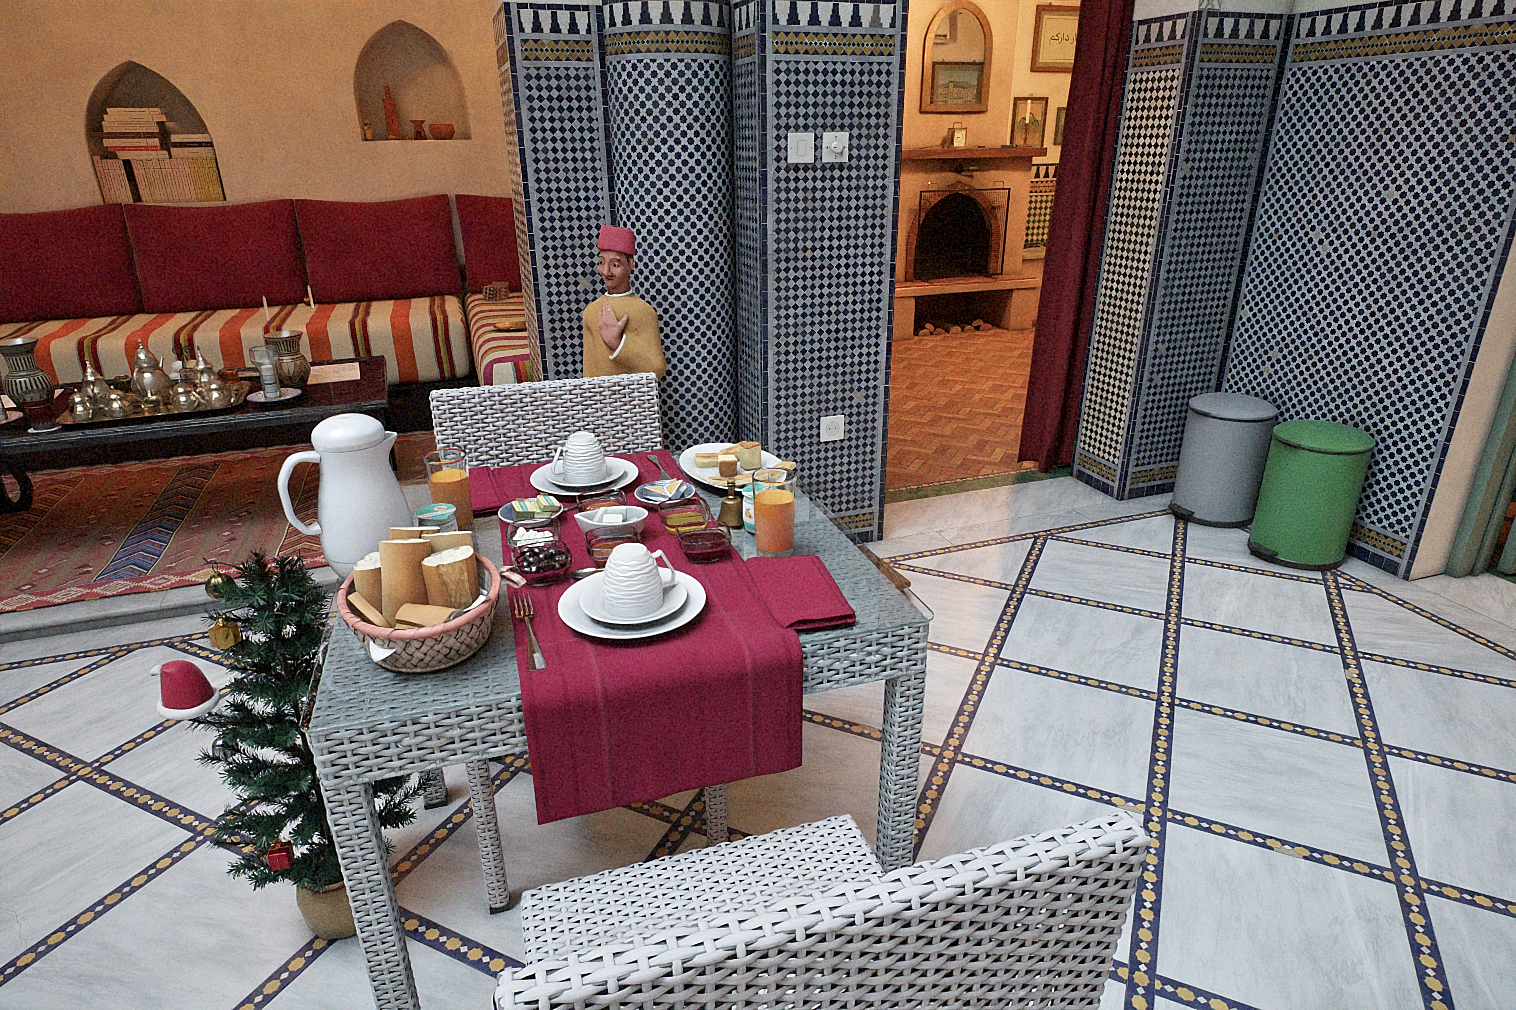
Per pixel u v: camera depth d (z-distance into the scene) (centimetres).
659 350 263.7
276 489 356.5
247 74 419.6
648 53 254.8
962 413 462.6
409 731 103.0
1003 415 458.6
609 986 53.5
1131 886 66.2
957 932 61.8
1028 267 668.6
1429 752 207.3
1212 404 317.1
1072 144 334.3
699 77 259.4
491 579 118.8
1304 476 284.3
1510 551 285.5
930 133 615.1
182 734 218.3
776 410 286.0
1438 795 193.9
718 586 129.1
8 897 171.6
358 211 443.5
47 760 209.7
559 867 177.3
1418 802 191.9
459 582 112.8
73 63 397.0
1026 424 377.0
